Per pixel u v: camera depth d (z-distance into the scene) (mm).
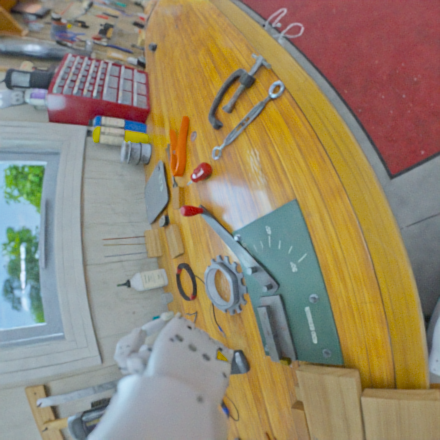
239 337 358
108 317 536
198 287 476
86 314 485
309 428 188
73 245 535
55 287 511
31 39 578
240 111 331
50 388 334
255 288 315
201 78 433
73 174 610
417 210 655
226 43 347
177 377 107
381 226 170
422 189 629
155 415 56
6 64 472
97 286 553
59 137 611
